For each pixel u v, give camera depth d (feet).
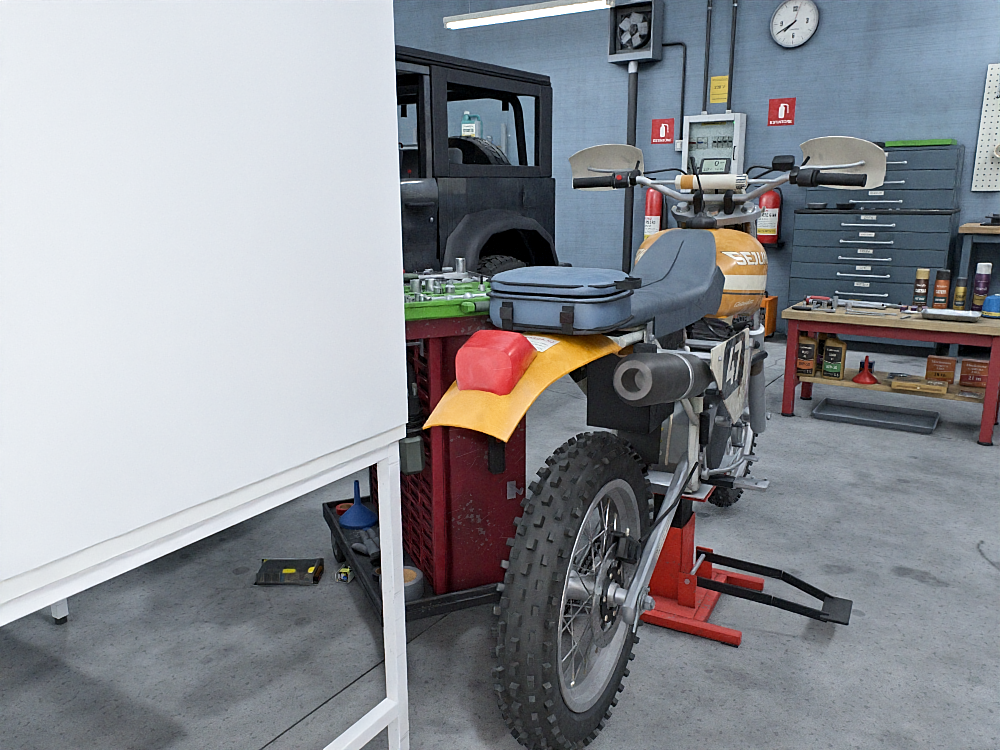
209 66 3.446
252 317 3.789
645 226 22.623
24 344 2.938
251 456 3.883
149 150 3.258
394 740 5.313
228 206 3.605
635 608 5.433
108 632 7.400
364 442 4.593
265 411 3.923
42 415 3.022
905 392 13.188
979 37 18.009
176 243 3.407
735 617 7.551
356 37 4.148
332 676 6.695
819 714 6.194
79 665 6.905
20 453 2.973
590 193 23.925
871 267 18.539
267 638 7.262
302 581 8.213
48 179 2.943
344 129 4.150
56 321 3.025
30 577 3.079
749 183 7.571
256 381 3.854
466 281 7.034
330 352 4.250
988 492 10.541
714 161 7.787
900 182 18.339
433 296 6.322
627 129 22.417
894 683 6.574
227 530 9.526
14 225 2.864
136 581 8.335
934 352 18.357
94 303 3.139
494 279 4.708
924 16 18.494
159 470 3.467
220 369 3.671
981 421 12.358
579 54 23.281
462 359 4.088
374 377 4.570
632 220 22.929
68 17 2.941
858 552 8.858
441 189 13.615
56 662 6.954
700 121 21.232
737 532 9.365
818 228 19.007
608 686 5.923
